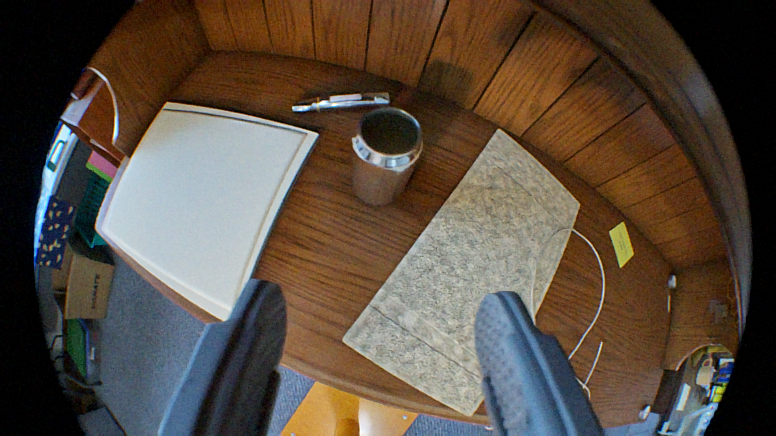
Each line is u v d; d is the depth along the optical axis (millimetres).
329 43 322
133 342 898
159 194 280
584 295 359
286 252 309
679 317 371
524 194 367
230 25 281
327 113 350
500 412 67
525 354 62
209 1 207
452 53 285
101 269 813
